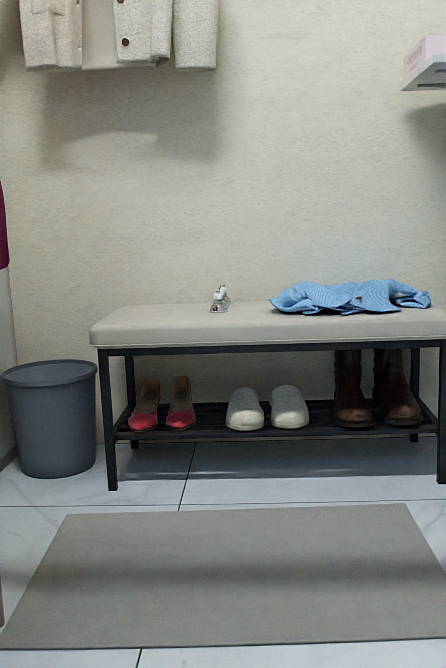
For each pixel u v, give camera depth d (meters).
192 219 1.911
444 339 1.585
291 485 1.687
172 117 1.862
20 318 1.987
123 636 1.091
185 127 1.865
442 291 1.917
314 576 1.251
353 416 1.652
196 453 1.938
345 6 1.787
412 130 1.839
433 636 1.058
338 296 1.633
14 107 1.875
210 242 1.921
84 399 1.789
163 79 1.844
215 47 1.715
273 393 1.813
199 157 1.878
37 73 1.855
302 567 1.285
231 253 1.924
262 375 1.986
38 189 1.915
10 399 1.771
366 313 1.608
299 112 1.844
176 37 1.691
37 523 1.526
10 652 1.066
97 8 1.727
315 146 1.859
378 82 1.820
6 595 1.232
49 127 1.881
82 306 1.972
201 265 1.934
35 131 1.885
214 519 1.503
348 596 1.181
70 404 1.756
